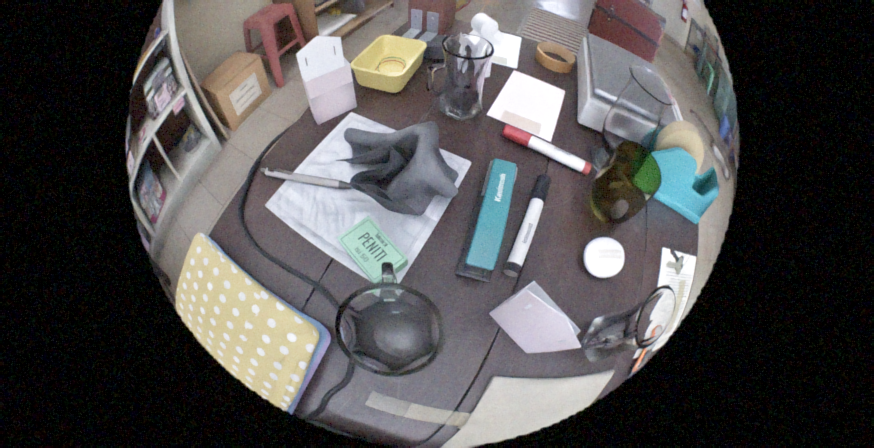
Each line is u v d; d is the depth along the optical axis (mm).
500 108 425
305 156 350
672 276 227
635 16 1216
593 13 1569
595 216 306
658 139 296
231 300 183
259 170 330
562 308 232
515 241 278
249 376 118
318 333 186
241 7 1321
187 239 859
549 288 249
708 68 2299
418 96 435
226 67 1277
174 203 915
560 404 136
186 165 1030
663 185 300
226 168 1167
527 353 201
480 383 181
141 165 763
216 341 134
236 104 1290
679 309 175
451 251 279
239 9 1313
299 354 165
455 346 211
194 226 918
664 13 2845
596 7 1417
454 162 354
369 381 178
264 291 201
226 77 1207
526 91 457
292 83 1617
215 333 143
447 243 285
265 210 293
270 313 187
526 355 200
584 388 145
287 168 336
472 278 260
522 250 264
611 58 431
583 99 398
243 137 1309
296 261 258
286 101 1504
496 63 509
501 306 200
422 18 559
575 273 258
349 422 128
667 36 3097
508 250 280
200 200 1020
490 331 221
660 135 292
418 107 418
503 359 199
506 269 253
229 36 1339
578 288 246
